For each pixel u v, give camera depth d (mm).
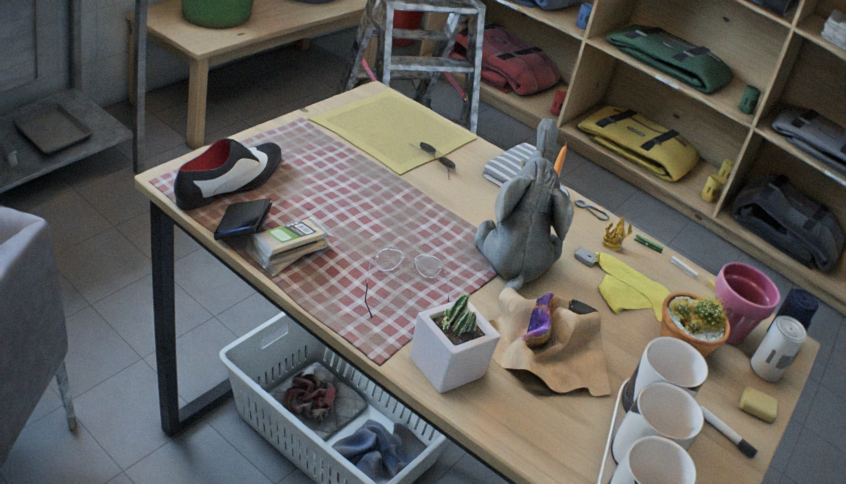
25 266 1515
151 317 2417
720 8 3501
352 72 3345
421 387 1265
